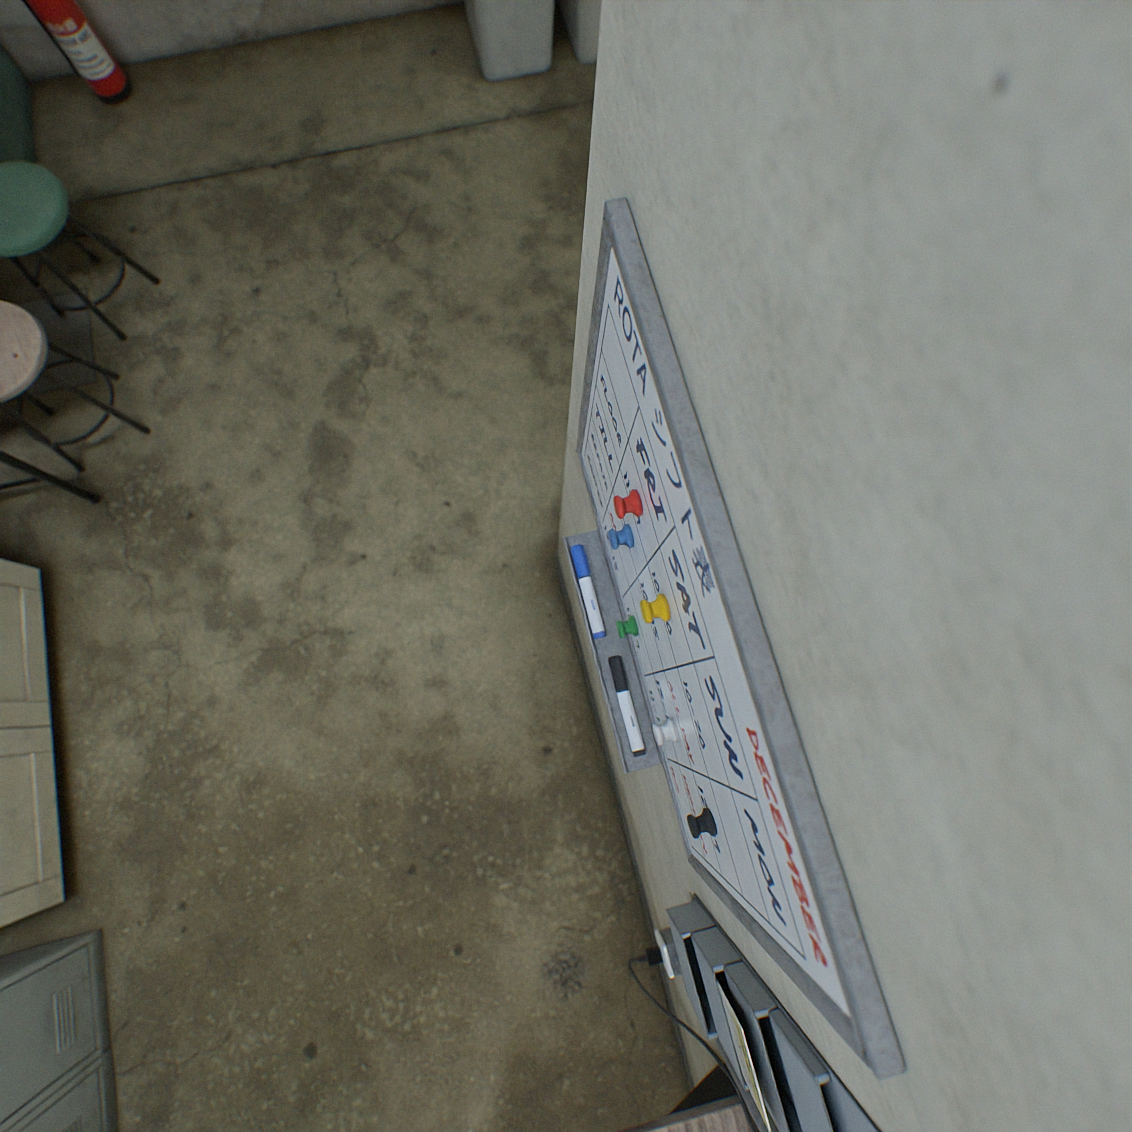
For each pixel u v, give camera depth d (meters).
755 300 0.300
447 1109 1.666
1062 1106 0.219
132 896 1.772
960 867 0.245
